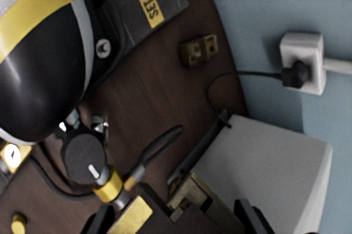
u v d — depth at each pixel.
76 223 0.335
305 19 0.302
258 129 0.442
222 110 0.525
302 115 0.432
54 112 0.148
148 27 0.345
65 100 0.154
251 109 0.583
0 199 0.234
